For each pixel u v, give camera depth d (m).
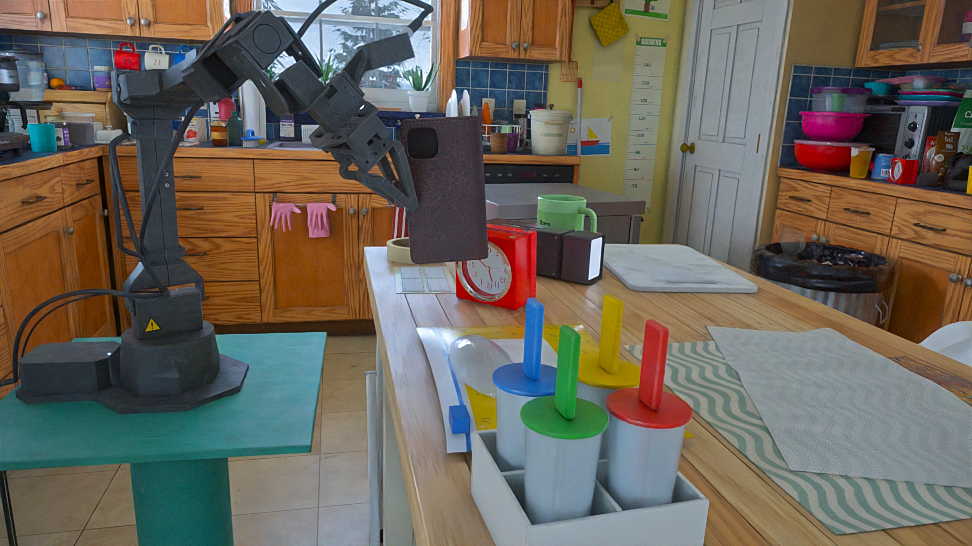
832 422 0.544
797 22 2.962
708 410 0.568
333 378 2.813
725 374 0.637
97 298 2.760
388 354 0.667
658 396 0.353
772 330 0.790
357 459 2.189
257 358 1.108
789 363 0.672
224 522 1.050
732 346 0.721
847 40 3.040
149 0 2.940
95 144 2.817
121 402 0.913
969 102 2.522
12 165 2.001
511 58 3.403
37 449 0.804
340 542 1.777
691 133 3.789
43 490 1.953
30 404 0.916
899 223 2.479
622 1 3.731
